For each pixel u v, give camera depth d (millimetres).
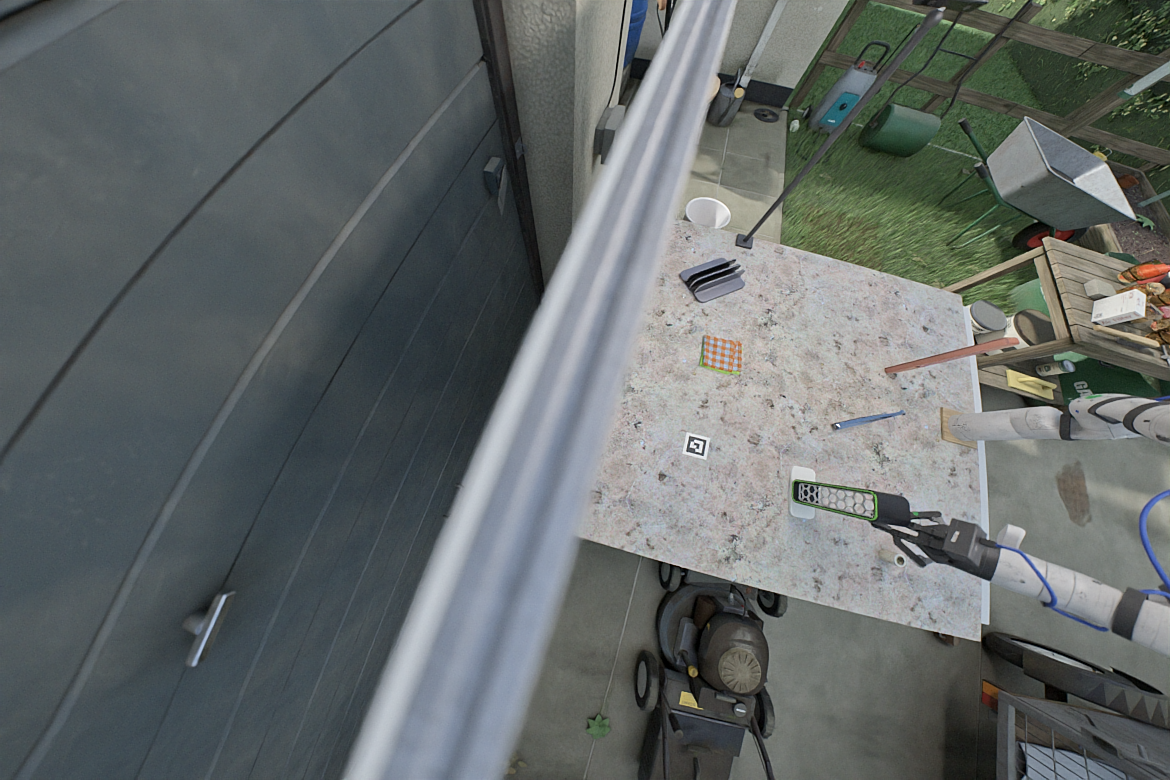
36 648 191
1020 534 407
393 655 990
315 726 613
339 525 539
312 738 611
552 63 547
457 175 567
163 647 284
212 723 357
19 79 132
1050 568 375
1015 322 1281
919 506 742
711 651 973
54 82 142
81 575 212
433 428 810
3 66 127
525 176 818
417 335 610
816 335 899
